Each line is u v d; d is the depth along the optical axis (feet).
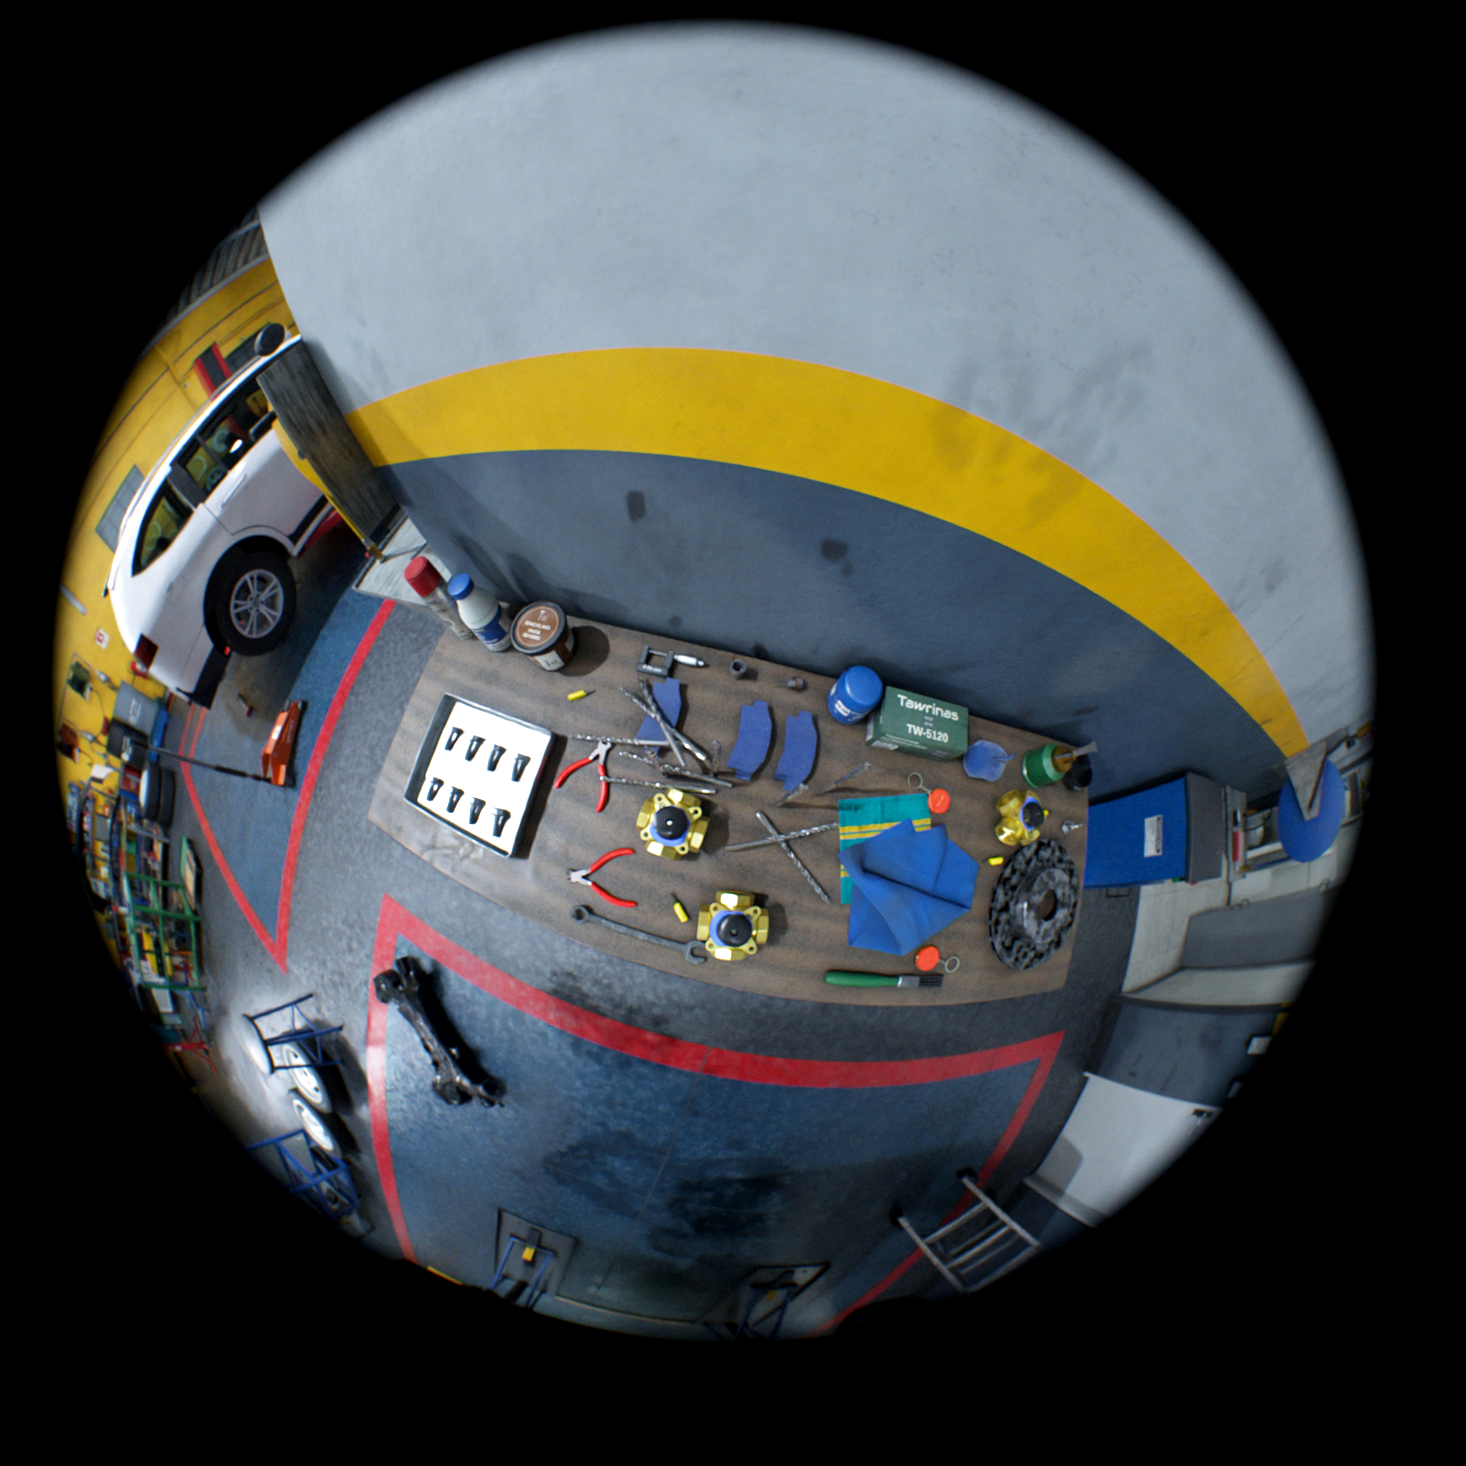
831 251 0.441
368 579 2.318
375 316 0.537
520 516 1.575
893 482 0.996
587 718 2.032
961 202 0.201
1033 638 1.339
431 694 2.075
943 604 1.392
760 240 0.453
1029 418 0.615
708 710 2.060
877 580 1.409
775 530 1.339
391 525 7.019
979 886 1.627
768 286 0.566
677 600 1.934
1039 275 0.266
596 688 2.106
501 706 2.052
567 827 1.789
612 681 2.124
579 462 1.228
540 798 1.845
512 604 2.354
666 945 1.545
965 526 1.029
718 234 0.451
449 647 2.218
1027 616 1.248
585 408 1.002
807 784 1.898
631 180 0.308
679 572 1.720
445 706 2.002
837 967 1.502
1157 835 1.731
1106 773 2.235
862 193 0.275
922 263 0.392
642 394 0.933
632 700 1.999
